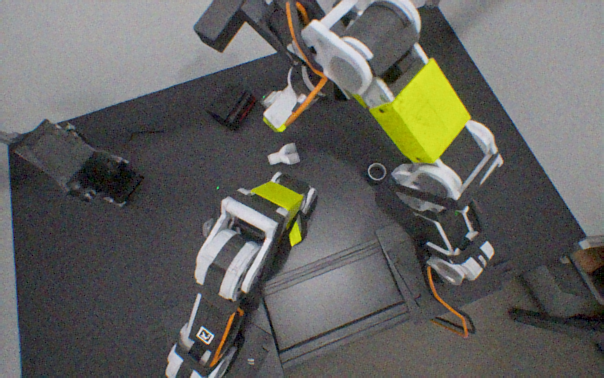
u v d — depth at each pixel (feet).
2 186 2.340
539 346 4.127
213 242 1.216
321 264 2.073
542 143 2.269
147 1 1.910
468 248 1.468
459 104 0.956
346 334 1.952
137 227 2.281
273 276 2.150
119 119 2.569
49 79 2.168
